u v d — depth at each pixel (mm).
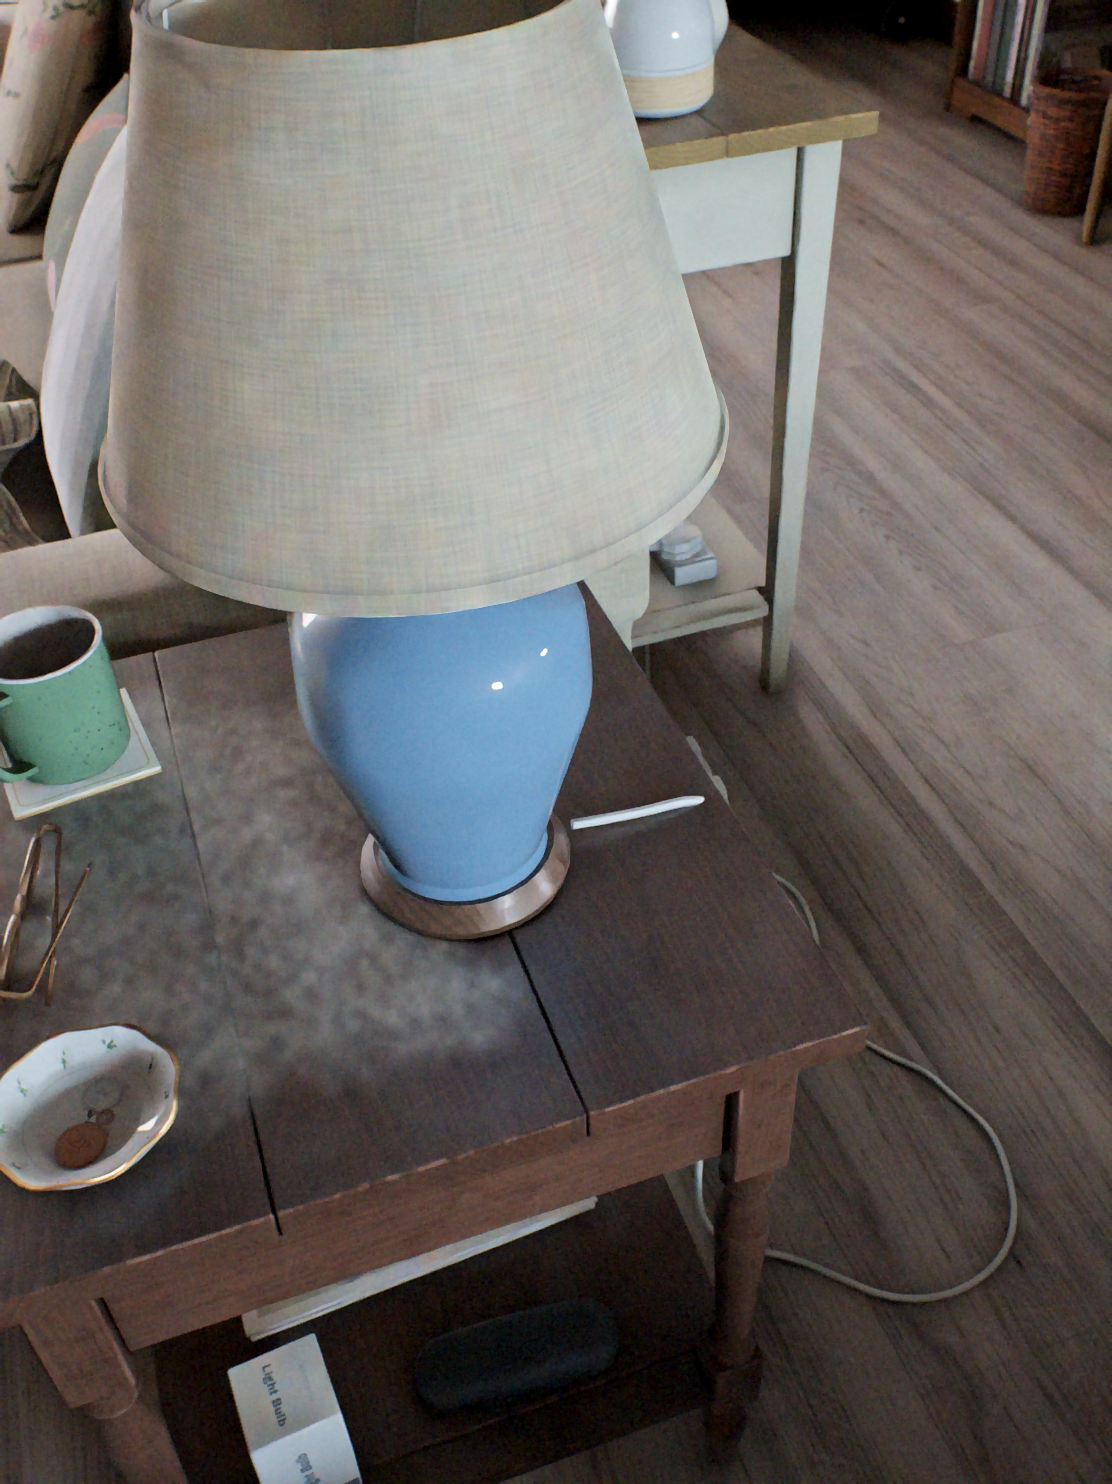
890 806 1829
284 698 1038
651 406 610
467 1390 1082
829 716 1967
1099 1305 1319
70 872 912
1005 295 2966
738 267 3123
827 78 4106
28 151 2190
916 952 1645
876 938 1663
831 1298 1334
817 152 1512
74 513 1469
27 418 1619
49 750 943
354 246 531
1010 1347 1293
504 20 662
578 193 557
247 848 922
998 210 3314
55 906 853
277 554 588
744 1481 1214
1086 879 1721
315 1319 1167
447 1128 757
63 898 895
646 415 608
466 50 513
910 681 2019
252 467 576
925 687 2007
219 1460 1085
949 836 1784
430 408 558
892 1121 1476
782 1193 1418
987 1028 1560
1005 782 1855
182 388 580
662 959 840
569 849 898
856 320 2902
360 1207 743
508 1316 1129
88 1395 813
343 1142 753
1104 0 3446
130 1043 786
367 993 828
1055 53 3490
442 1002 821
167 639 1145
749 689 2018
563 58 541
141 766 980
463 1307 1170
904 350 2794
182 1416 1111
